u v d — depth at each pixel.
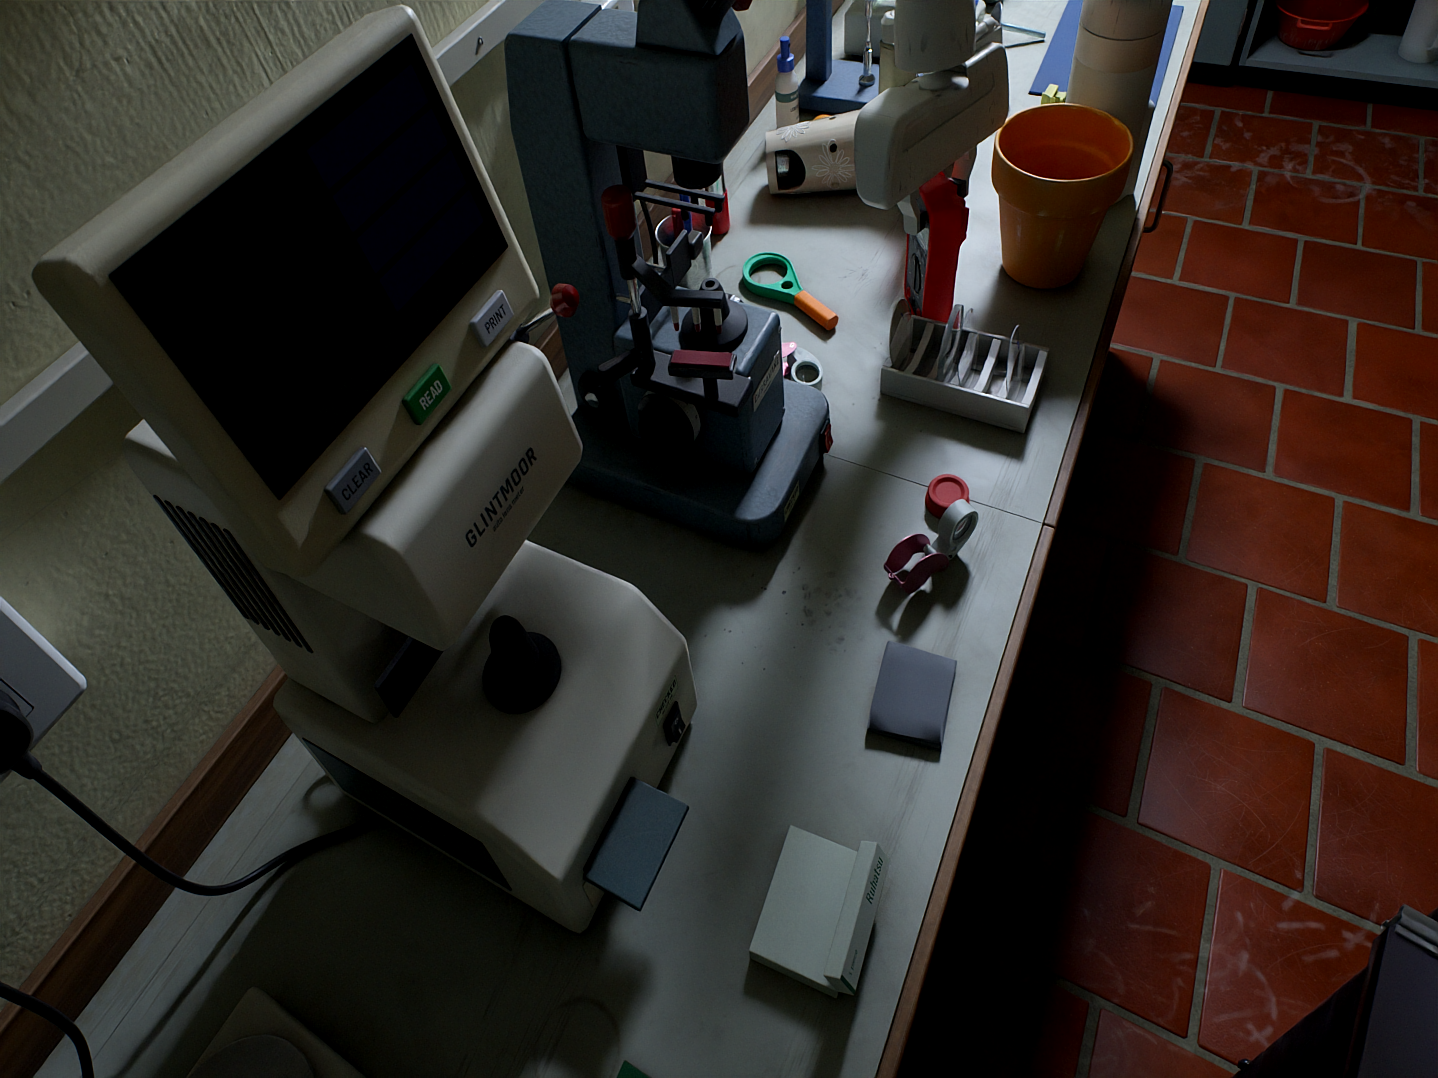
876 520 0.822
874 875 0.601
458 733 0.592
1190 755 1.507
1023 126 0.963
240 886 0.658
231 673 0.702
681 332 0.769
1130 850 1.427
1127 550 1.762
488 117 0.806
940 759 0.680
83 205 0.522
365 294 0.397
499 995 0.616
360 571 0.430
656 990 0.606
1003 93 0.879
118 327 0.317
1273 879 1.378
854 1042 0.574
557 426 0.493
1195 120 2.616
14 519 0.531
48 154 0.500
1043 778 1.512
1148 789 1.481
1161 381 2.019
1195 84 2.730
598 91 0.631
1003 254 0.995
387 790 0.606
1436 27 2.422
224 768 0.702
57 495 0.550
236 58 0.583
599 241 0.726
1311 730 1.509
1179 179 2.456
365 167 0.389
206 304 0.340
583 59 0.619
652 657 0.644
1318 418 1.904
